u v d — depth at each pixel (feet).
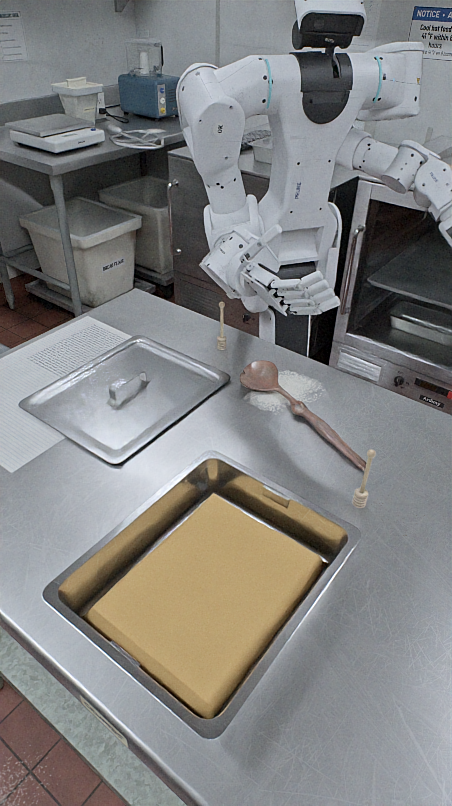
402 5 7.669
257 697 2.042
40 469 2.940
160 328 4.119
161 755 1.888
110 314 4.269
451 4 7.333
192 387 3.536
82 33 9.637
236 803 1.786
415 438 3.199
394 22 7.822
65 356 3.795
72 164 7.637
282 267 4.509
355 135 4.528
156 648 2.104
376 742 1.934
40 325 9.878
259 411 3.365
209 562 2.408
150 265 10.751
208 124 3.467
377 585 2.425
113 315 4.258
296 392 3.520
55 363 3.725
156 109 9.455
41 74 9.333
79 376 3.600
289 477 2.930
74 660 2.137
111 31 10.067
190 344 3.952
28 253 10.463
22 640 2.236
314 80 3.530
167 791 3.634
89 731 3.906
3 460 2.987
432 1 7.442
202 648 2.102
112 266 9.437
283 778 1.842
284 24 8.746
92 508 2.735
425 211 6.172
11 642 4.403
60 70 9.573
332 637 2.231
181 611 2.234
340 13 3.255
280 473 2.952
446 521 2.717
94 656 2.151
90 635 1.993
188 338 4.016
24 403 3.341
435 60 7.740
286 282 2.735
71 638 2.206
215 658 2.072
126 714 1.988
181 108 3.752
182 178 7.964
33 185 10.000
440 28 7.523
